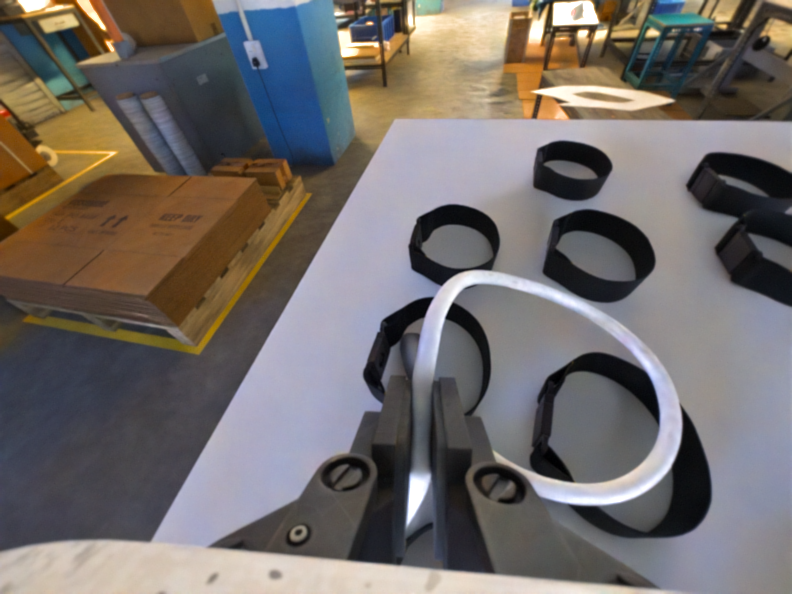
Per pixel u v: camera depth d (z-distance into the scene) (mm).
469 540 55
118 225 1377
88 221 1422
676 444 116
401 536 68
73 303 1270
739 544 115
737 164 256
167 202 1473
